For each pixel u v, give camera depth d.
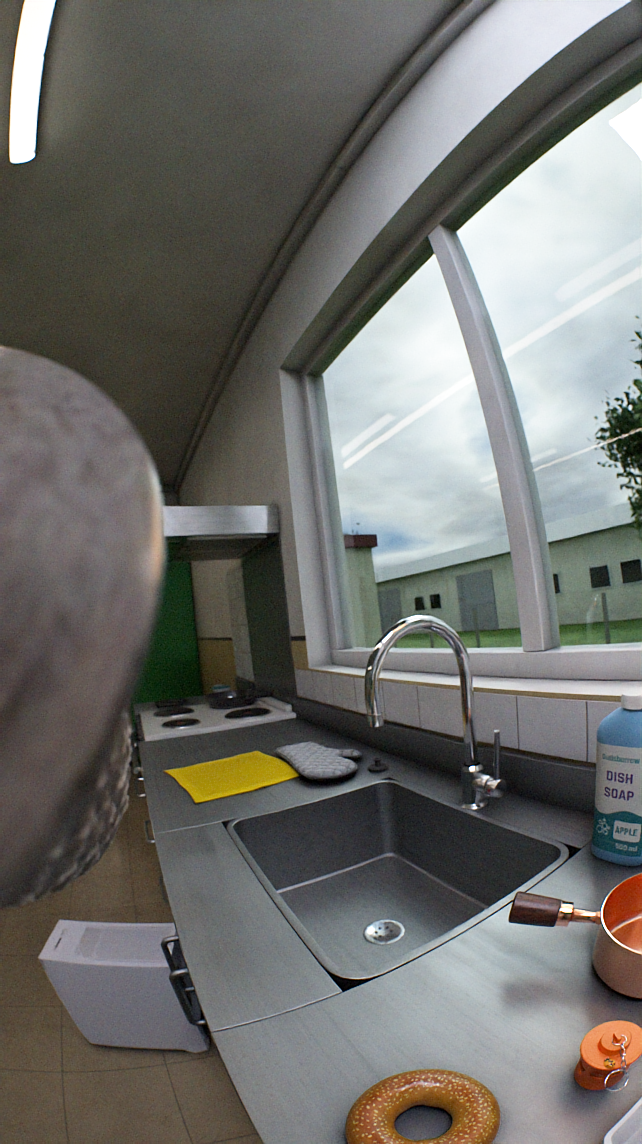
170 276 1.532
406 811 0.826
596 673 0.658
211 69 0.595
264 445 1.851
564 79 0.373
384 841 0.865
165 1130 0.370
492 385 0.827
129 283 1.508
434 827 0.742
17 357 0.066
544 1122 0.092
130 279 1.485
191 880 0.521
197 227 1.282
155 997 0.716
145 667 3.474
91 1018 0.656
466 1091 0.133
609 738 0.432
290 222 1.335
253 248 1.458
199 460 3.250
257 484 1.960
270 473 1.797
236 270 1.579
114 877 1.748
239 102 0.744
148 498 0.058
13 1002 0.707
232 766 1.075
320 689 1.468
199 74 0.605
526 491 0.807
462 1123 0.104
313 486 1.642
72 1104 0.368
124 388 2.372
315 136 0.922
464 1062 0.178
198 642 3.699
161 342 2.006
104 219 1.111
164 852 0.606
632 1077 0.099
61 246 1.167
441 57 0.547
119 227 1.175
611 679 0.630
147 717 1.763
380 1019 0.248
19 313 1.451
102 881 1.692
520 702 0.711
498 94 0.478
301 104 0.781
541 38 0.304
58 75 0.440
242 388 2.137
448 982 0.284
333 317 1.359
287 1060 0.202
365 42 0.540
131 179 0.964
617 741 0.421
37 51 0.305
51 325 1.618
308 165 1.052
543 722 0.663
